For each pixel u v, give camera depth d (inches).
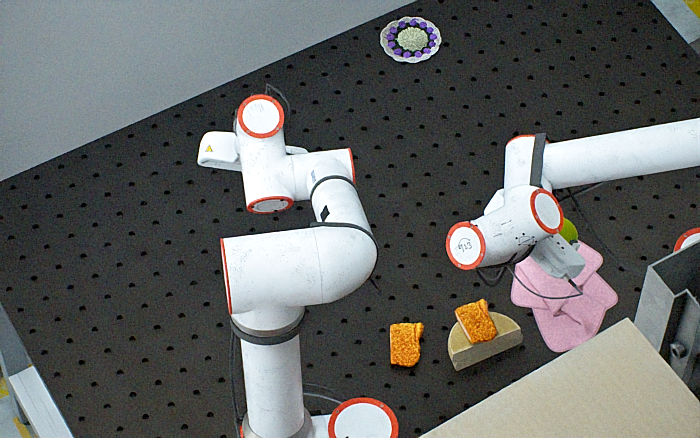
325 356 135.79
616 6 154.52
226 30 144.67
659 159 120.09
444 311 137.99
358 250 112.52
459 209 143.07
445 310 138.04
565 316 137.77
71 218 142.34
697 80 150.25
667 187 144.37
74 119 143.21
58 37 135.18
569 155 122.01
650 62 151.24
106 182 144.22
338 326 137.21
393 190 144.01
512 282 139.44
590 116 148.13
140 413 133.06
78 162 145.26
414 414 133.20
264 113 127.35
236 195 143.64
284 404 118.77
